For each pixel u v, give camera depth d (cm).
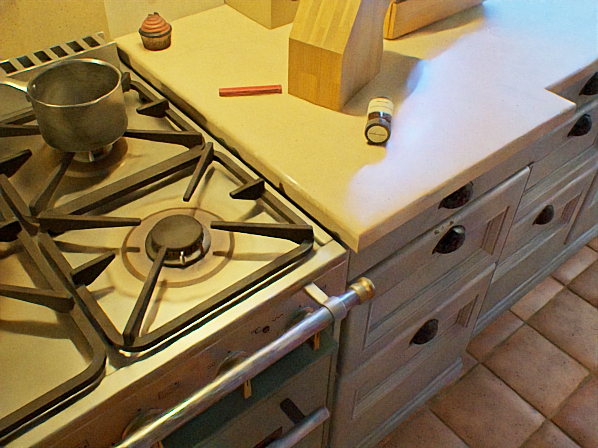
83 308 76.6
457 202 100.9
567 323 183.1
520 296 188.1
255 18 128.4
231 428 83.5
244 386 77.4
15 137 103.4
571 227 184.4
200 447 80.1
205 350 74.1
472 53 120.6
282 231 82.1
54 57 109.8
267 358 72.2
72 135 90.5
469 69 115.8
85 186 94.3
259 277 77.7
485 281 137.3
